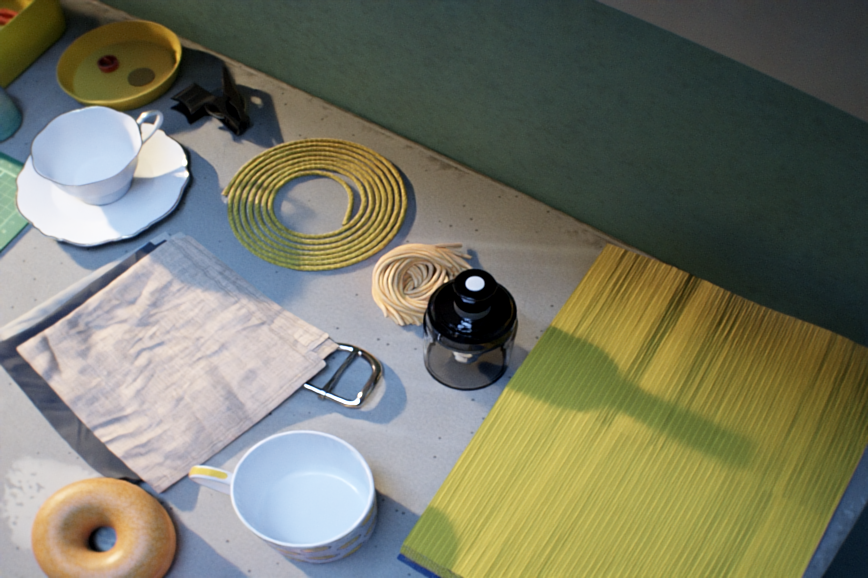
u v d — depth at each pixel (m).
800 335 0.636
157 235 0.752
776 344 0.633
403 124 0.790
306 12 0.722
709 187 0.638
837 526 0.638
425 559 0.573
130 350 0.690
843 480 0.591
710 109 0.572
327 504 0.644
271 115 0.811
